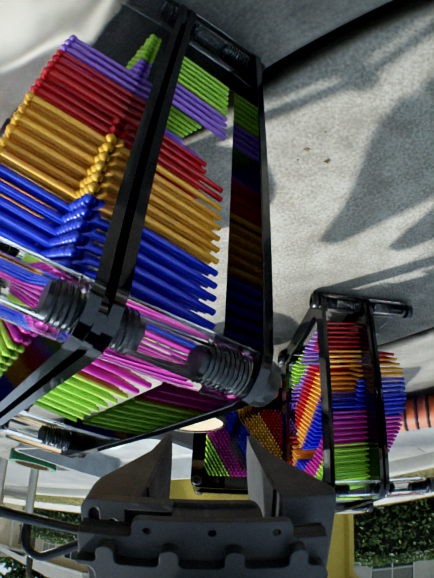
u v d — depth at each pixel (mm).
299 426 280
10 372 87
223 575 116
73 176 98
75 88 91
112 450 642
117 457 684
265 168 101
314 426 256
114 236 64
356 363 260
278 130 173
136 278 87
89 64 98
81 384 105
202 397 83
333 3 123
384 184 192
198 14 131
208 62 148
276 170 191
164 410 92
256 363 73
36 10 126
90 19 132
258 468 178
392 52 136
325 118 165
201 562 120
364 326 256
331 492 141
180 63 99
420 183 188
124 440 101
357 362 259
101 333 59
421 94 149
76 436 126
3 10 124
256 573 116
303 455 283
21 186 91
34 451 596
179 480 1277
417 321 291
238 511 132
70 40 96
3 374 94
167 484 192
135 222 68
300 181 195
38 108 88
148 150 78
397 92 150
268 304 80
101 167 85
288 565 116
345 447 228
